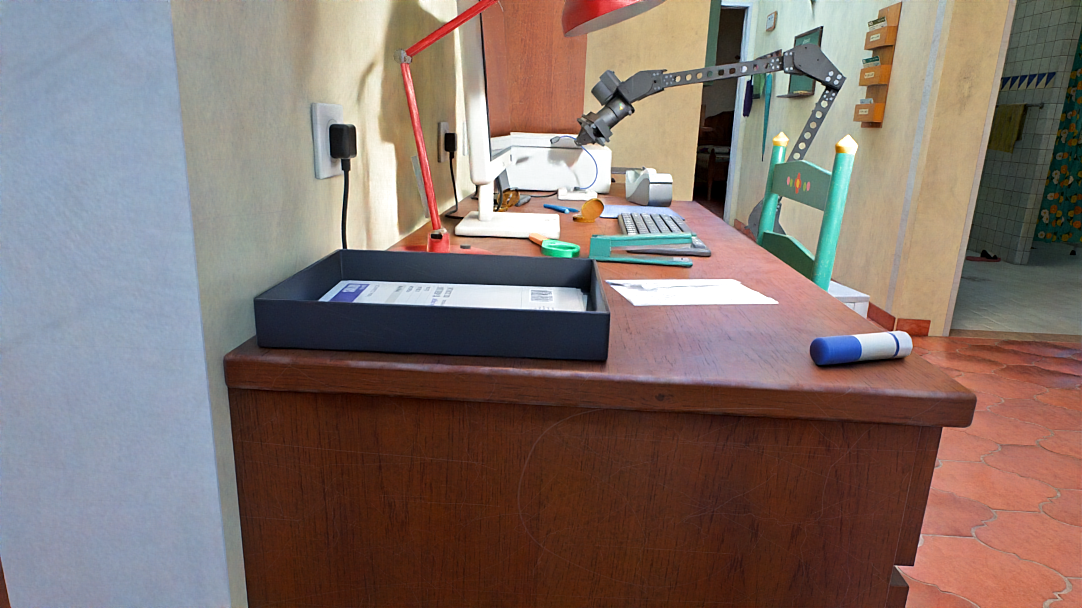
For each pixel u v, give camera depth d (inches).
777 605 24.87
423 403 23.51
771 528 24.05
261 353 23.20
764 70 65.93
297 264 29.34
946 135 123.07
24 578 24.86
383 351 23.59
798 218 193.81
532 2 91.12
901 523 23.74
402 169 46.15
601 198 74.95
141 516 23.89
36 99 20.25
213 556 24.16
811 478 23.46
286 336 23.50
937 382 22.80
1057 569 62.03
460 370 22.65
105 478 23.56
